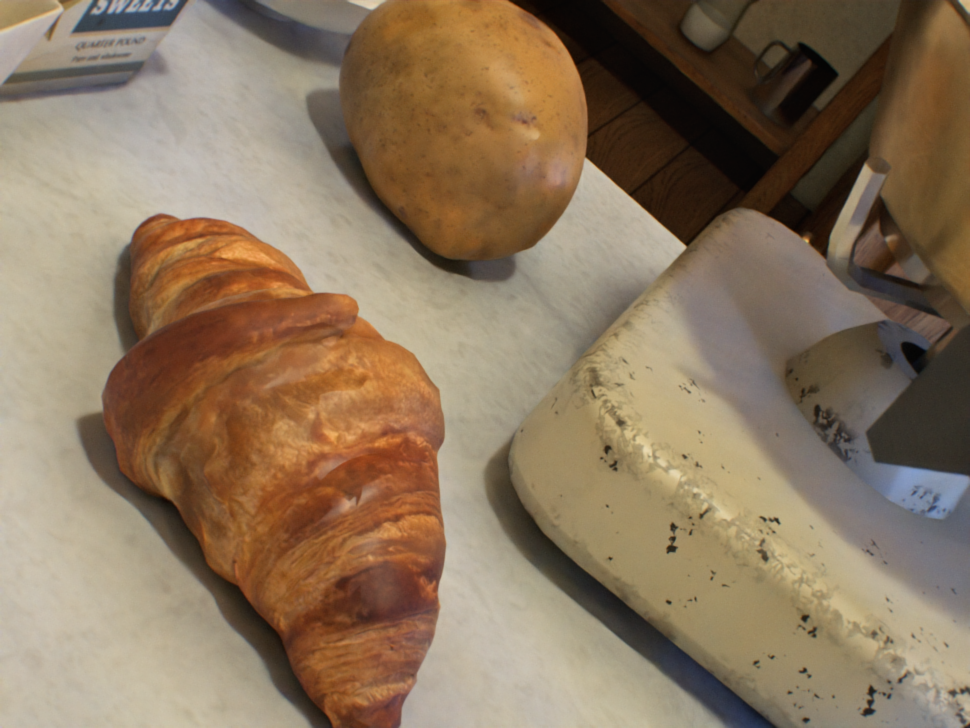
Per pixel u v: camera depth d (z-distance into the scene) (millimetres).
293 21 693
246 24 666
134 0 536
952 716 505
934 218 504
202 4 655
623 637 525
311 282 561
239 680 414
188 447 420
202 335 418
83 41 532
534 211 609
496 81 596
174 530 437
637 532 507
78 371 458
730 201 3907
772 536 506
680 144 3973
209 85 613
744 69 3963
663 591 511
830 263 512
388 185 613
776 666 510
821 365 585
